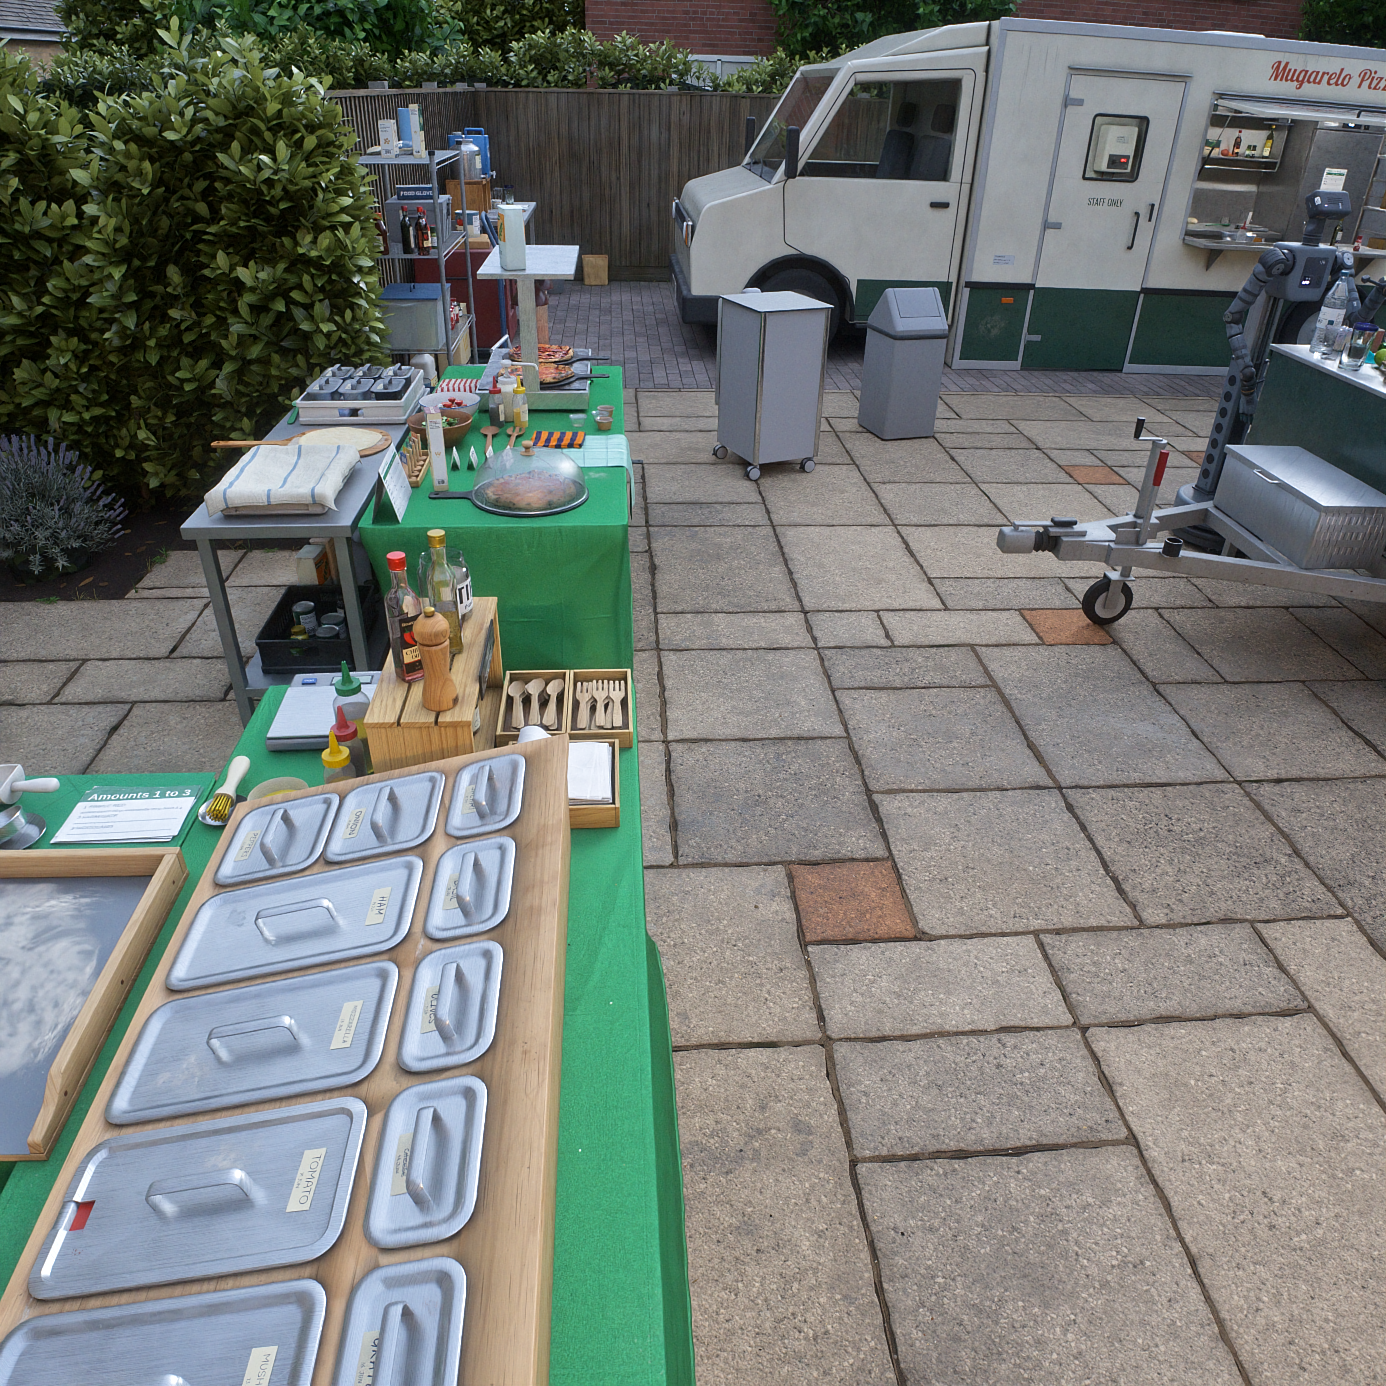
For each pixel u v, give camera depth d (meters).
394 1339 0.781
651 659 3.656
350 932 1.247
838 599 4.120
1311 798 3.032
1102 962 2.440
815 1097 2.096
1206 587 4.327
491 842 1.333
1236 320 4.203
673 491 5.136
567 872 1.518
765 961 2.423
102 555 4.299
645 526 4.738
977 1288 1.756
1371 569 3.508
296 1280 0.861
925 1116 2.062
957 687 3.552
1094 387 7.242
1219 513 3.802
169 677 3.466
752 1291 1.745
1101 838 2.849
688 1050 2.198
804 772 3.087
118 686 3.407
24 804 1.689
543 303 3.647
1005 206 6.950
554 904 1.216
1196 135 6.773
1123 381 7.431
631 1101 1.234
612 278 10.434
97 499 4.524
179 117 3.785
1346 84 6.644
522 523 2.805
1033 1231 1.849
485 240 6.237
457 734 1.589
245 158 3.818
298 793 1.542
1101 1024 2.280
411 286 5.039
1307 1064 2.181
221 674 3.492
